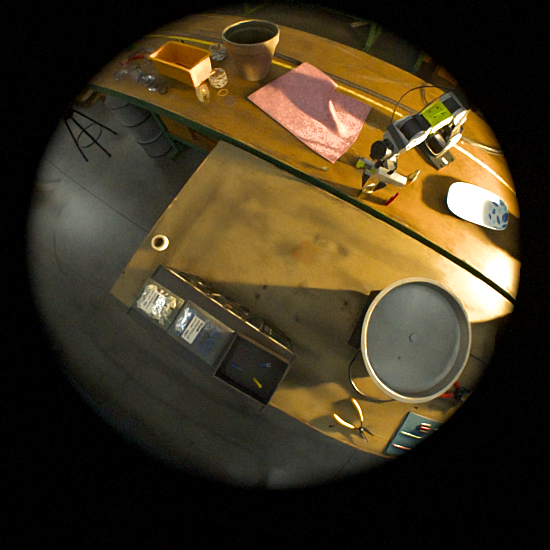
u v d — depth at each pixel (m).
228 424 1.376
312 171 0.854
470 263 0.758
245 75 0.944
